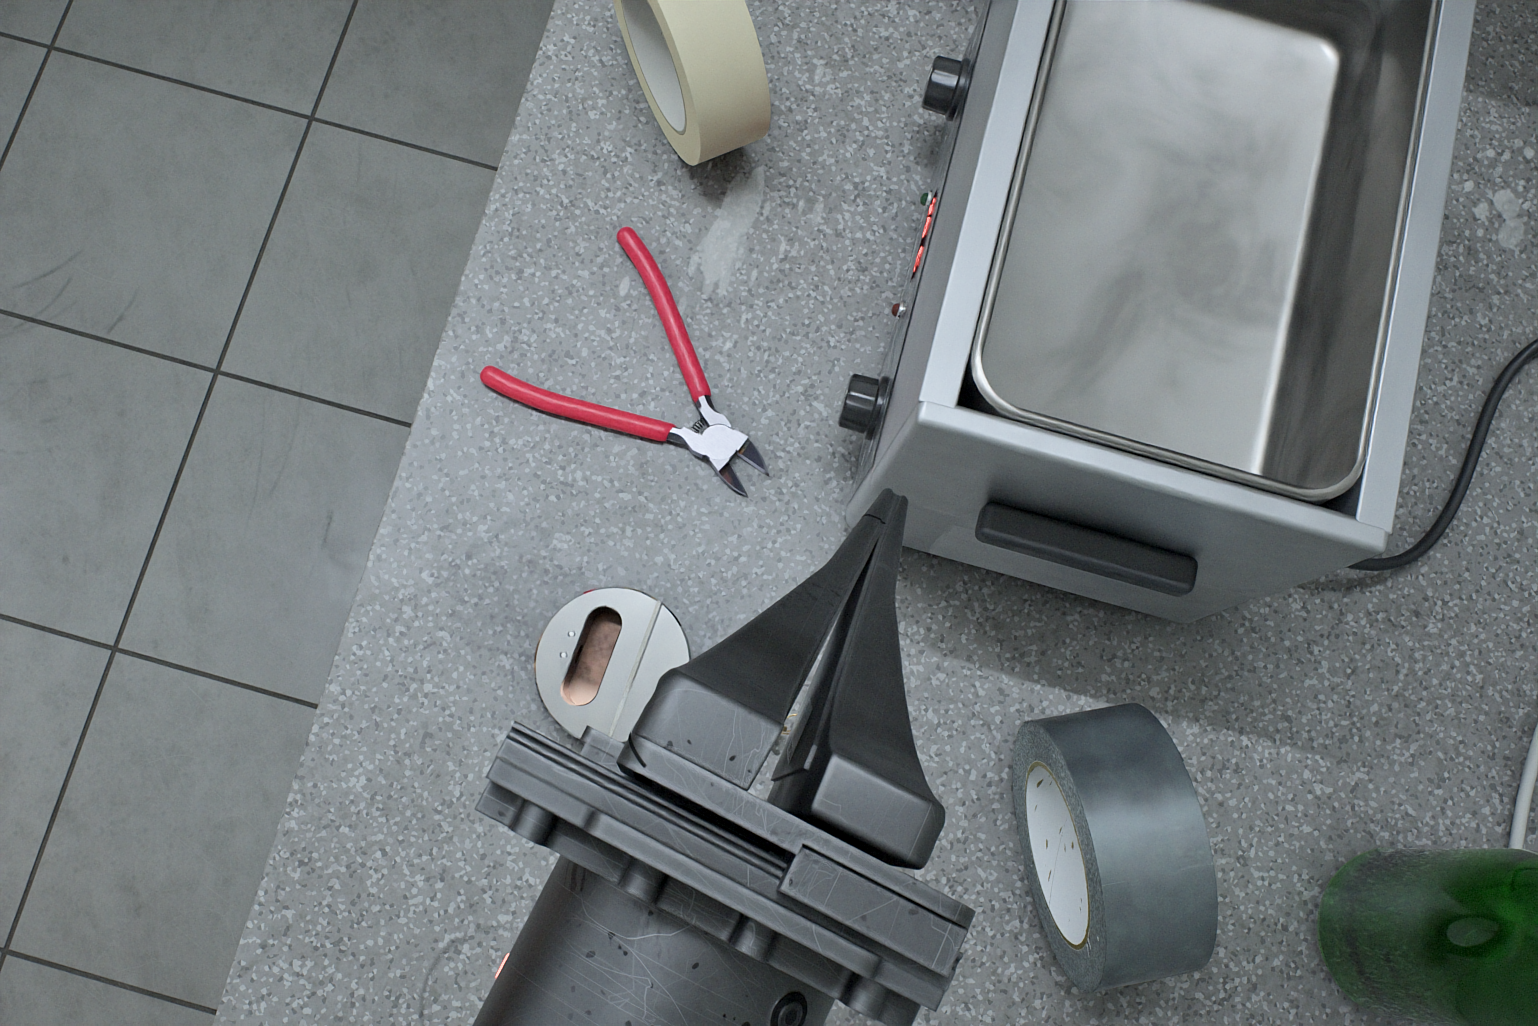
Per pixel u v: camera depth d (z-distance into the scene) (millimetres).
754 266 744
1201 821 578
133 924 1514
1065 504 561
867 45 776
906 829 225
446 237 1701
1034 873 670
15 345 1644
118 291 1665
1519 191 779
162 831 1537
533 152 751
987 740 697
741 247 746
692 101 667
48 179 1690
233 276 1677
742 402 728
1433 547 731
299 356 1660
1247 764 702
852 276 746
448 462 713
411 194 1711
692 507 715
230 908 1524
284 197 1701
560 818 235
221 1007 652
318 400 1651
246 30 1746
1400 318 534
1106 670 708
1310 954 683
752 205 751
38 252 1670
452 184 1716
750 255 745
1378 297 538
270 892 664
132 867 1527
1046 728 618
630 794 230
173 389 1643
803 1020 247
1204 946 587
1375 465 520
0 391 1631
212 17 1747
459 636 694
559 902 252
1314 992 680
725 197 752
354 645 691
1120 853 573
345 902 665
